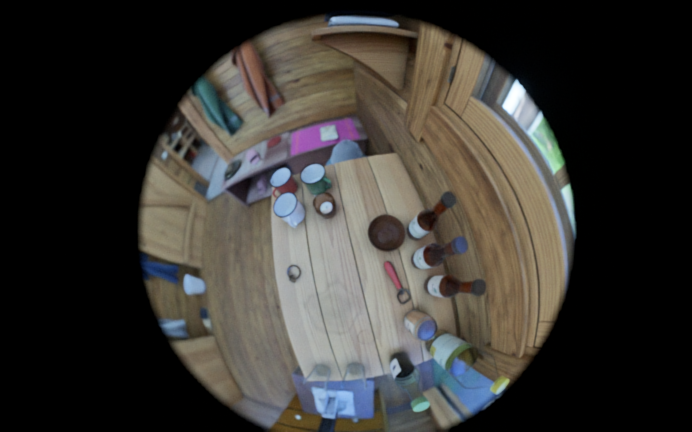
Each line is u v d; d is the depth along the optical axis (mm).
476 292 196
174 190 748
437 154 316
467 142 207
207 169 1731
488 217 210
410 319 339
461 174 257
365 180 539
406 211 496
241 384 691
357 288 428
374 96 580
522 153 100
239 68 297
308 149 945
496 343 158
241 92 518
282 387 768
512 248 156
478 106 139
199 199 1280
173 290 625
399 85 316
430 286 367
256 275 1141
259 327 989
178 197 824
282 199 464
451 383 706
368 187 529
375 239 458
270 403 638
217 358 704
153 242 407
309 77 644
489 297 215
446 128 243
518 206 140
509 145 119
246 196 1311
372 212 499
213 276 1134
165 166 557
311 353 363
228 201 1417
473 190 235
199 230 1214
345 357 358
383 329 385
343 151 716
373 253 458
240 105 618
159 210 514
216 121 559
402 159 582
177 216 824
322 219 499
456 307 390
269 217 1308
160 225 534
